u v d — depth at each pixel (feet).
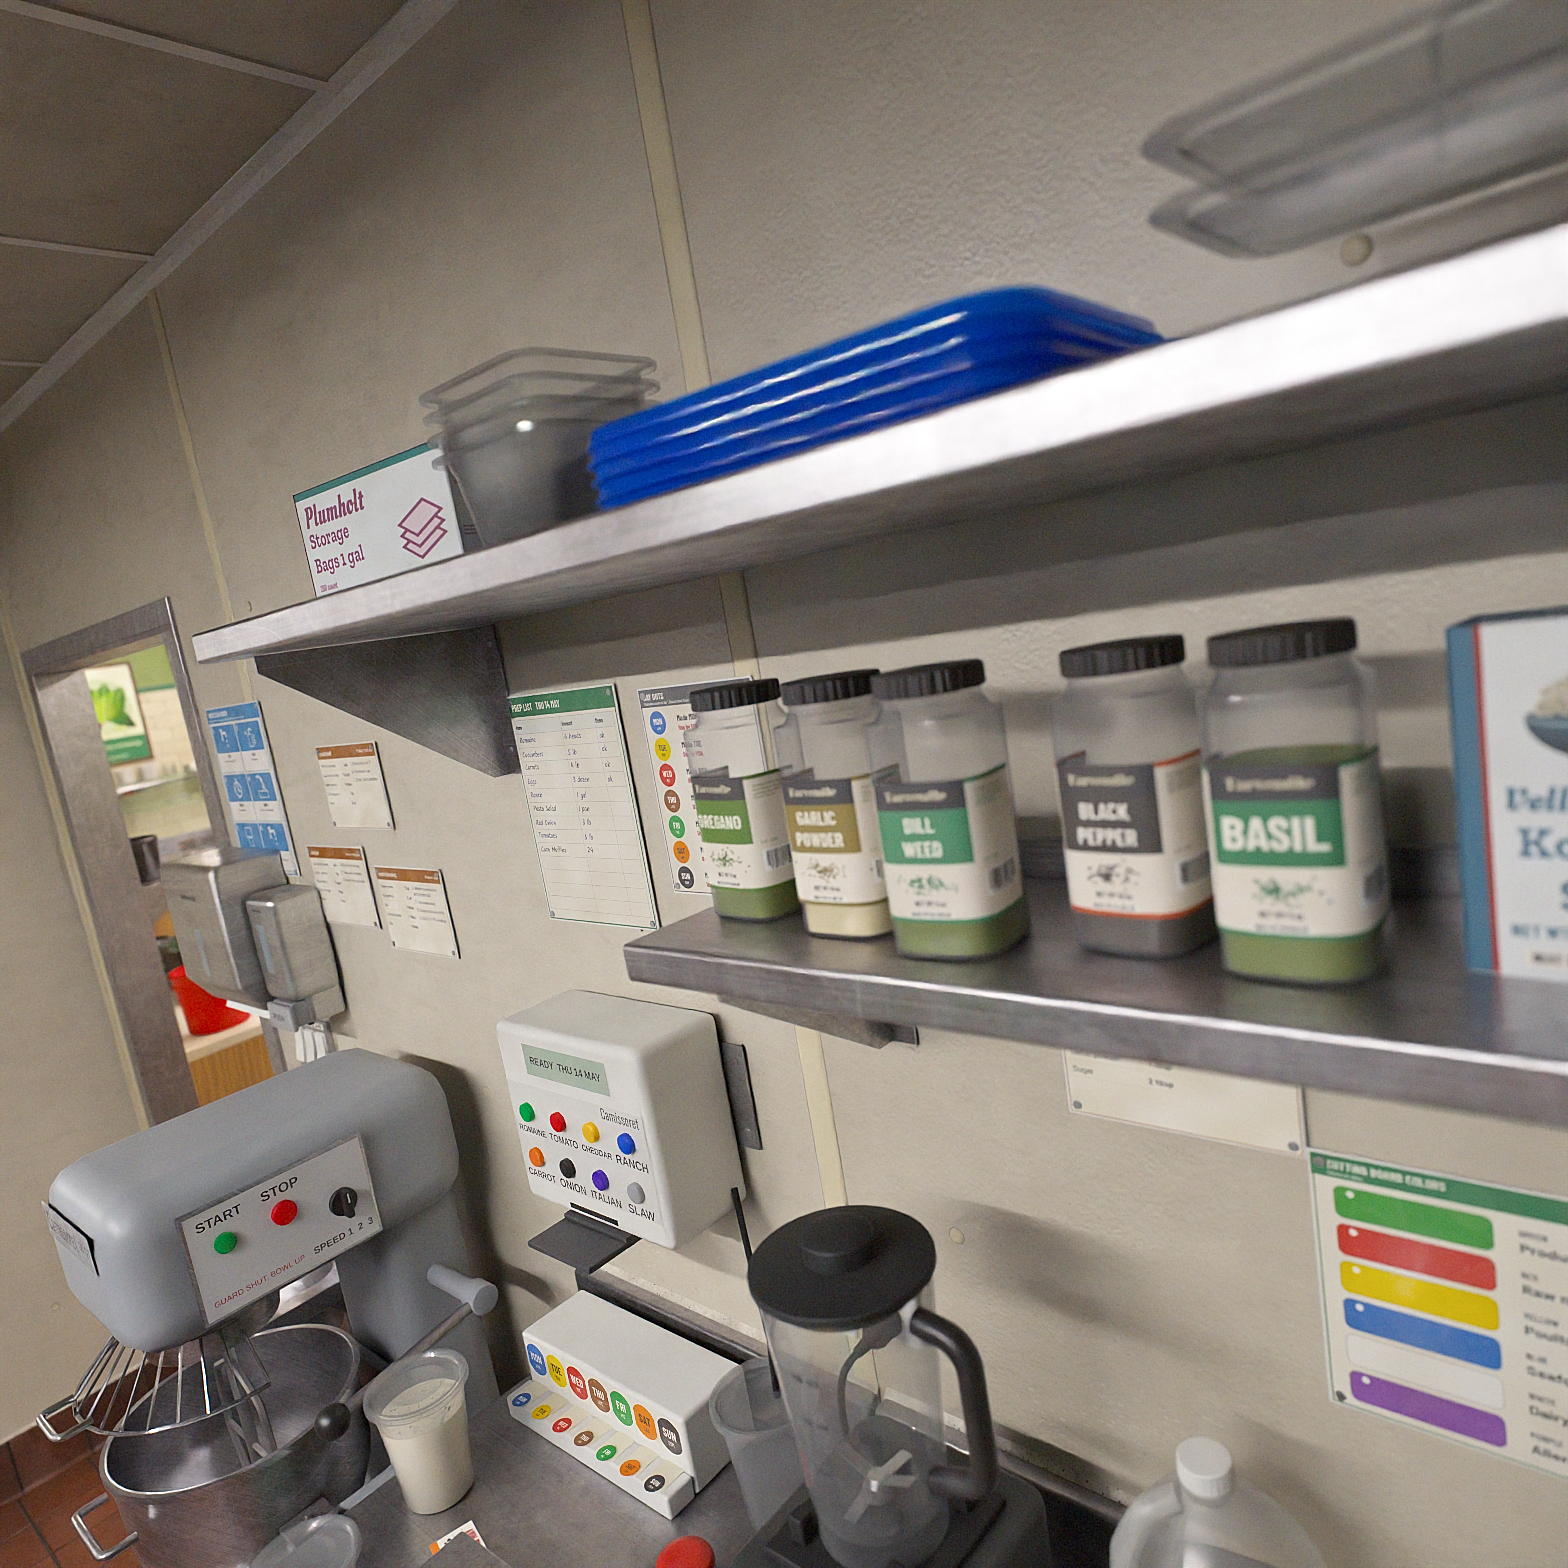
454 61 3.896
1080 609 2.802
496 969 5.138
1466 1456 2.642
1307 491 2.391
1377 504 2.308
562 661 4.272
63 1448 9.252
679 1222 3.932
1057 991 2.167
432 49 3.959
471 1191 5.835
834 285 3.067
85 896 9.403
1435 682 2.312
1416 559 2.284
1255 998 1.979
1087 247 2.584
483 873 5.019
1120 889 2.263
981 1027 2.268
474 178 3.967
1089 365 1.581
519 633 4.416
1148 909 2.230
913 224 2.865
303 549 5.447
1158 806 2.179
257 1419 5.485
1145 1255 3.118
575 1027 4.164
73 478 7.327
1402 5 2.091
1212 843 2.066
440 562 2.789
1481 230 2.089
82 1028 9.420
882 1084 3.650
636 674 4.000
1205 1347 3.056
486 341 4.133
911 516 2.433
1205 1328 3.042
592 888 4.448
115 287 5.979
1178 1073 2.895
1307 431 1.959
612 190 3.537
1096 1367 3.326
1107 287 2.574
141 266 5.760
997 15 2.599
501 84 3.764
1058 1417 3.472
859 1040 3.413
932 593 3.084
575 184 3.640
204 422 5.851
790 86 3.015
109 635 7.481
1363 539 2.341
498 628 4.504
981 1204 3.482
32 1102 9.140
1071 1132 3.190
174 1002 12.431
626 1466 4.135
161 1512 4.482
